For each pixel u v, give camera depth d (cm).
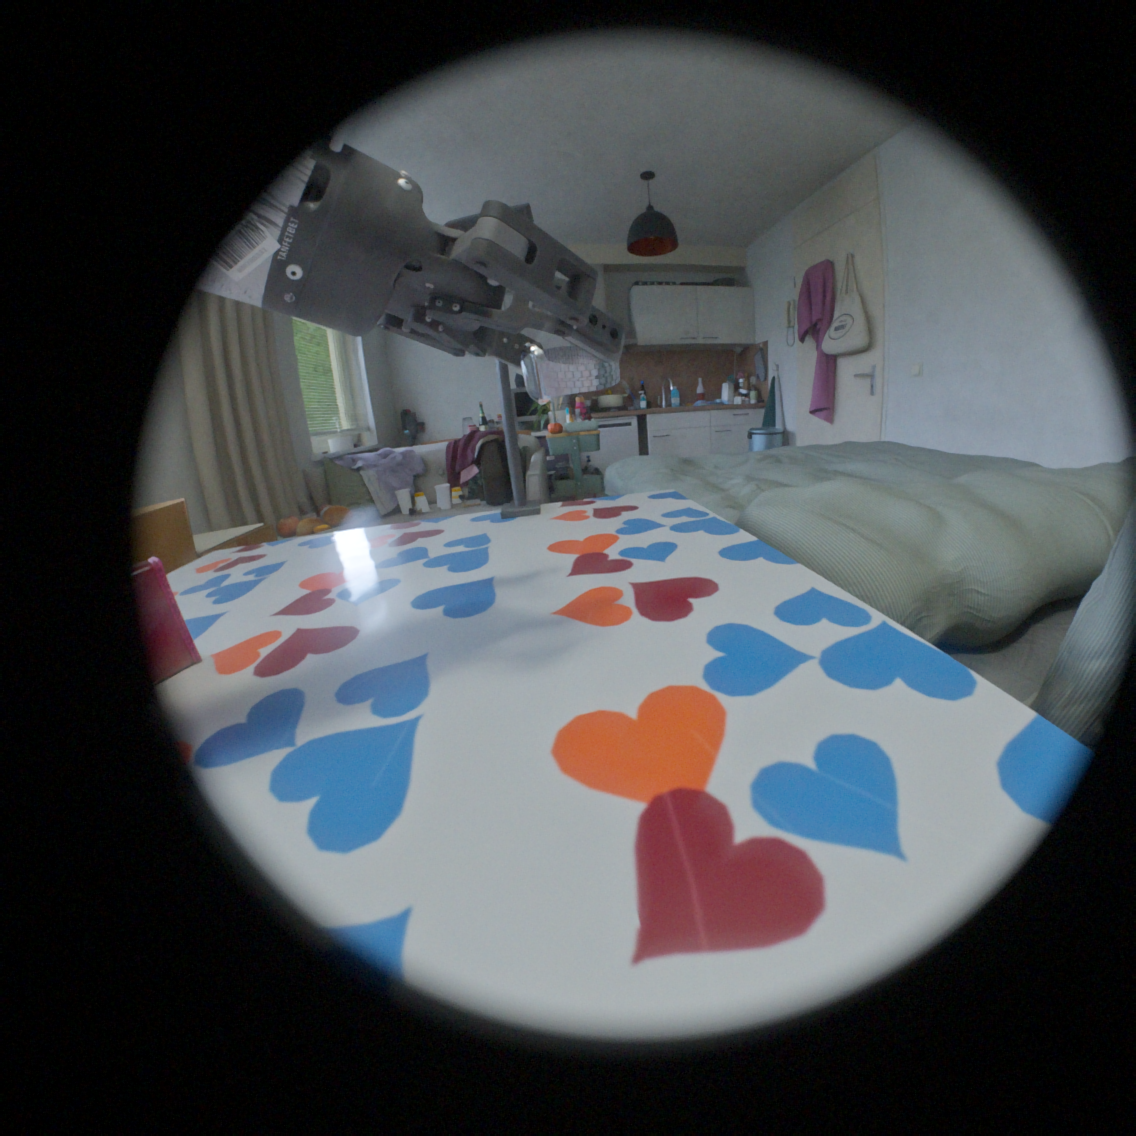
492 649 24.1
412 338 22.1
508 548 43.3
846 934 8.2
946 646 46.7
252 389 146.6
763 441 317.6
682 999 7.2
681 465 156.5
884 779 13.0
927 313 176.0
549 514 57.1
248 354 141.6
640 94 140.9
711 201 252.2
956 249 148.6
